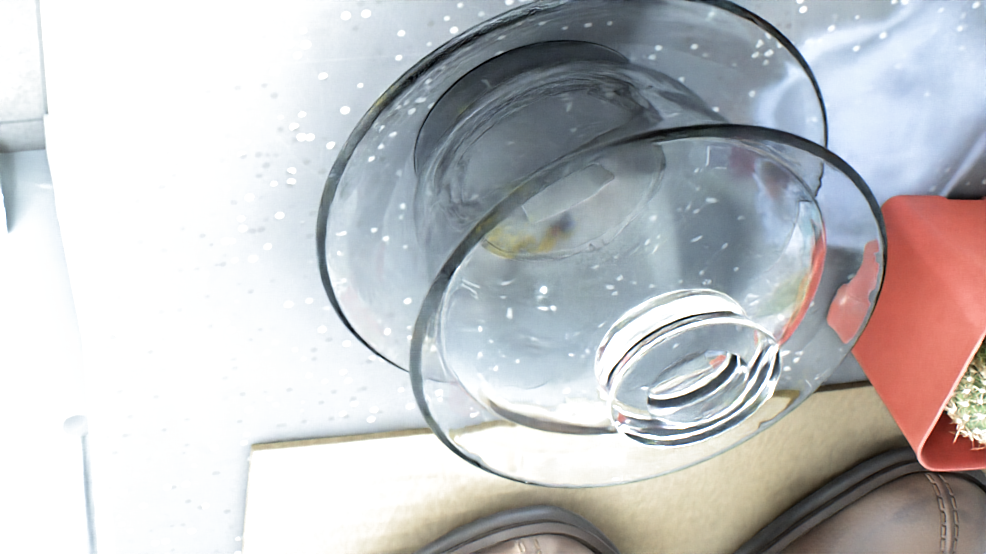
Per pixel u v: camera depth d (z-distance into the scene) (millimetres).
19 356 1224
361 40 366
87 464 579
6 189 1413
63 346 1234
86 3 348
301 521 451
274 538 453
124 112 365
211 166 378
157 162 375
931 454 406
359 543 461
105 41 354
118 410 418
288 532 453
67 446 574
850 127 406
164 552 453
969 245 400
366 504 452
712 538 490
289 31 361
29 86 1426
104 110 364
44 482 1111
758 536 484
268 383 422
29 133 1454
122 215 382
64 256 1330
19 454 1134
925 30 393
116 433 423
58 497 1098
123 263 390
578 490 465
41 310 1271
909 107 406
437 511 459
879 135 410
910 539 455
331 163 384
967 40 397
